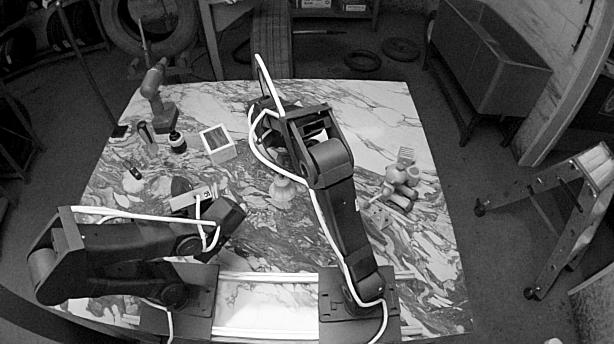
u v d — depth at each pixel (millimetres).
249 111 746
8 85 2954
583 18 1061
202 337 613
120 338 1268
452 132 2143
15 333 1158
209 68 2653
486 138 2114
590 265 1436
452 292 693
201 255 589
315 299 696
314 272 738
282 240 790
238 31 3099
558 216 1683
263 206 853
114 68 2784
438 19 2155
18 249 1521
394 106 1112
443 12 2049
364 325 633
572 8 1128
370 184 896
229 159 956
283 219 828
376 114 1082
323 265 749
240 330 632
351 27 3137
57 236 342
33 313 650
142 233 448
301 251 772
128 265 487
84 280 362
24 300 622
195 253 546
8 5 2288
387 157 959
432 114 2259
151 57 1472
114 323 637
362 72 2583
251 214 837
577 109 1453
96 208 404
